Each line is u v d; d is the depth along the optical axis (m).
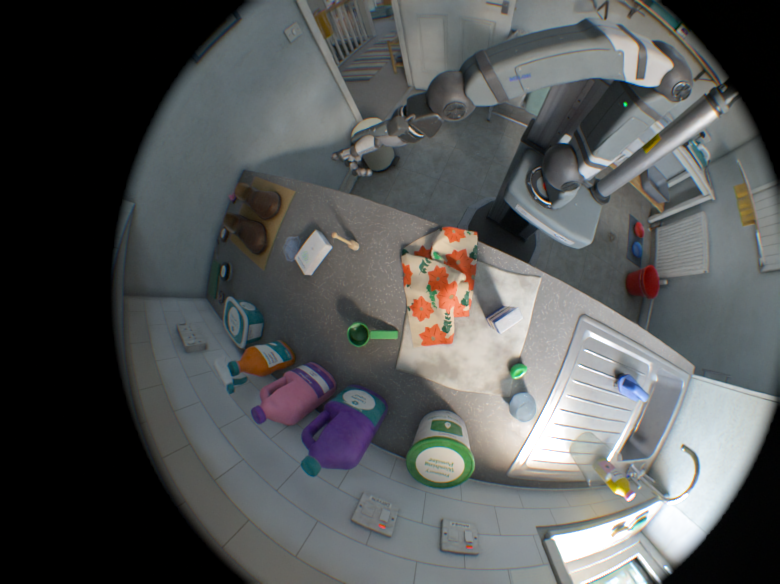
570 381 0.473
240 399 0.295
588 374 0.474
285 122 0.579
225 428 0.191
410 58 1.075
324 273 0.476
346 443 0.264
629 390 0.405
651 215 1.419
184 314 0.291
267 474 0.189
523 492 0.435
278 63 0.306
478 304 0.474
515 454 0.461
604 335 0.471
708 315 0.628
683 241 0.918
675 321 0.955
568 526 0.286
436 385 0.468
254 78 0.256
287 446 0.291
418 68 1.185
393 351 0.471
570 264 1.397
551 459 0.464
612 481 0.338
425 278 0.450
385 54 1.482
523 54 0.127
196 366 0.227
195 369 0.218
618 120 0.186
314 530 0.147
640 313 1.384
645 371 0.473
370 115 1.441
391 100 1.448
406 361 0.469
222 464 0.118
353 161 0.313
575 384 0.473
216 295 0.469
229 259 0.477
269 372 0.357
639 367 0.474
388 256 0.478
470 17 0.612
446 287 0.425
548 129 0.412
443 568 0.163
